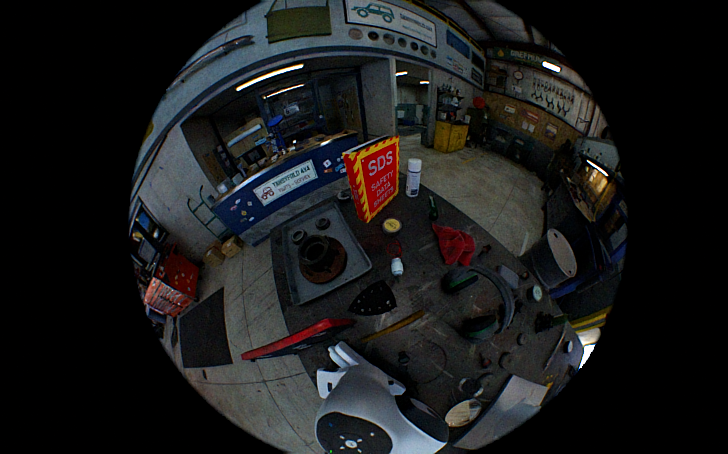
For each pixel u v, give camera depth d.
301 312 0.347
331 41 0.728
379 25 0.666
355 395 0.062
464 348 0.236
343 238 0.539
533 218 1.478
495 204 1.774
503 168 2.703
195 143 0.567
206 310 0.712
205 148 0.825
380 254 0.484
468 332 0.233
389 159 0.500
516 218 1.532
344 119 3.907
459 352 0.231
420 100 5.494
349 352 0.213
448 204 0.628
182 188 0.590
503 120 2.926
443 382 0.175
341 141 1.484
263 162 1.338
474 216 1.646
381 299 0.370
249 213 1.252
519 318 0.234
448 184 2.171
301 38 0.502
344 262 0.428
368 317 0.342
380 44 1.006
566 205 0.686
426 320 0.319
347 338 0.298
